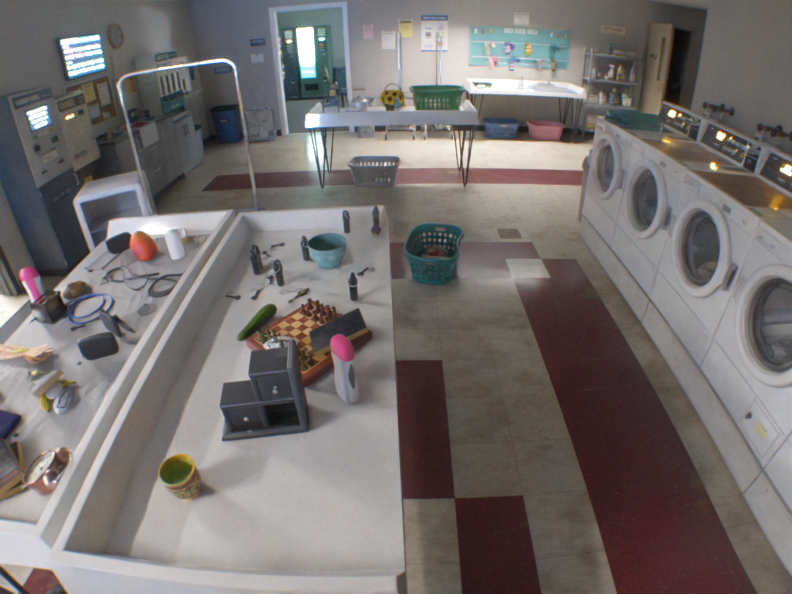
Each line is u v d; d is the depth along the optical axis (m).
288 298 1.669
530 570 1.531
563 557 1.561
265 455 1.071
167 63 5.250
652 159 2.567
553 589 1.453
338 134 7.364
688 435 2.006
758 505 1.548
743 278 1.727
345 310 1.595
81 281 1.762
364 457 1.066
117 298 1.695
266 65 6.830
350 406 1.211
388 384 1.280
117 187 2.843
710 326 2.030
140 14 4.920
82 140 3.706
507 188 4.982
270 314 1.527
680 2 5.485
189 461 0.970
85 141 3.753
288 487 0.993
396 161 5.206
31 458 1.008
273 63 6.814
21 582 1.391
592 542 1.601
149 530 0.874
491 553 1.607
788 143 2.241
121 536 0.852
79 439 1.081
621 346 2.631
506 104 7.127
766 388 1.580
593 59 6.612
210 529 0.891
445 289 3.233
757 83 2.444
